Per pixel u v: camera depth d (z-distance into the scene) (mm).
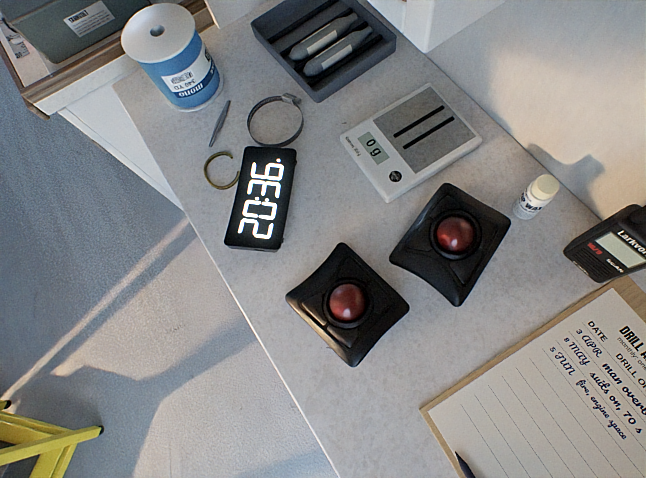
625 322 457
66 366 1418
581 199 519
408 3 179
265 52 667
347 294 452
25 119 1850
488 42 497
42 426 1225
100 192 1668
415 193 548
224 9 670
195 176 594
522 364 452
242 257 540
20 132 1826
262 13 701
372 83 622
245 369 1351
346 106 611
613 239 401
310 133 600
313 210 554
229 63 667
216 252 547
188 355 1388
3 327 1496
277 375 1334
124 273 1524
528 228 514
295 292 502
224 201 574
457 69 584
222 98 642
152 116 643
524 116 519
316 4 689
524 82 484
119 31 709
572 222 511
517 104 517
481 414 439
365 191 556
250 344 1380
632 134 401
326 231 541
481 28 493
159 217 1596
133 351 1413
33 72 703
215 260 542
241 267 535
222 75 653
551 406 435
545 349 455
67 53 686
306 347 489
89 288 1517
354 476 435
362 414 456
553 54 425
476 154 559
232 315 1423
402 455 437
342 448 445
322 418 459
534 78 467
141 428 1318
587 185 495
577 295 478
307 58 648
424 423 446
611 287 474
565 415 430
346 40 621
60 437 1153
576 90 427
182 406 1329
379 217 540
